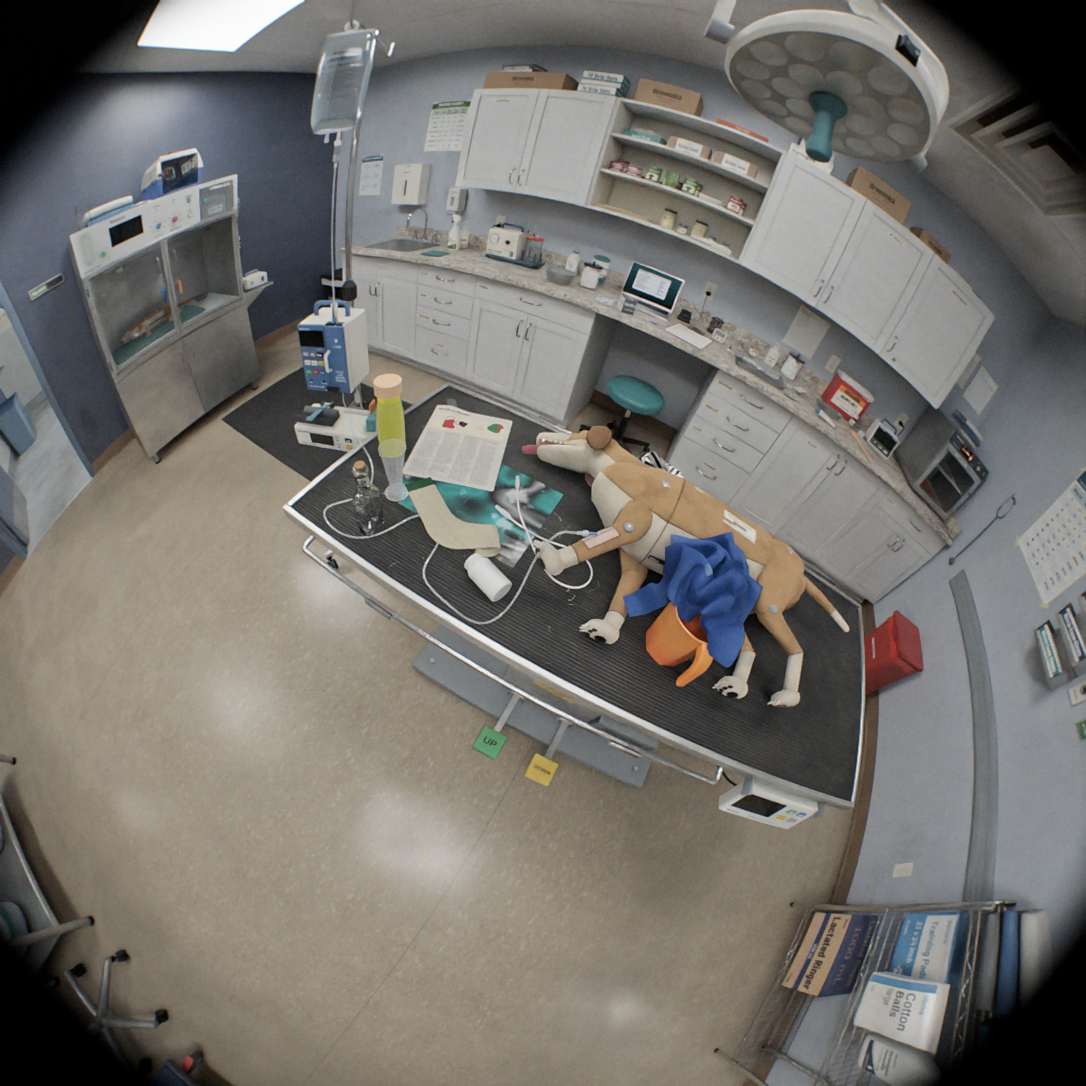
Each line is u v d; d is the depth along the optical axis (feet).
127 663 3.136
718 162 3.666
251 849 2.546
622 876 3.378
